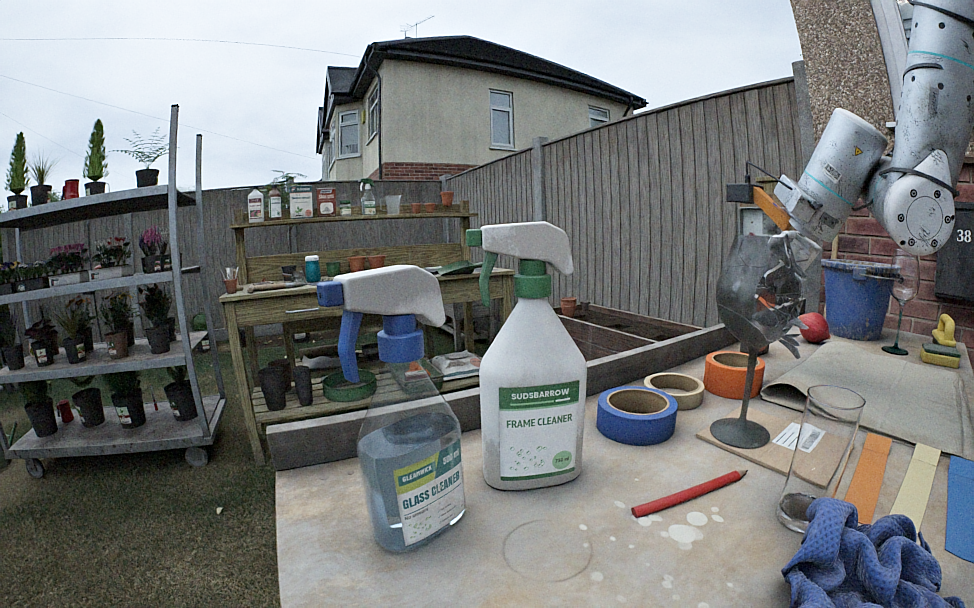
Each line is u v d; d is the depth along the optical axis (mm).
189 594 809
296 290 1626
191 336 1800
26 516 791
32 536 729
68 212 1240
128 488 1244
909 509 196
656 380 575
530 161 3226
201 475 1478
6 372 978
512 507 331
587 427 477
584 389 355
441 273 1986
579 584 234
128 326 1557
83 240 3010
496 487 357
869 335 679
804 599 148
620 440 430
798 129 1299
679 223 2002
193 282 3770
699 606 193
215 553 1021
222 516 1223
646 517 298
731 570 217
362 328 4610
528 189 3310
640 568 241
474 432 480
